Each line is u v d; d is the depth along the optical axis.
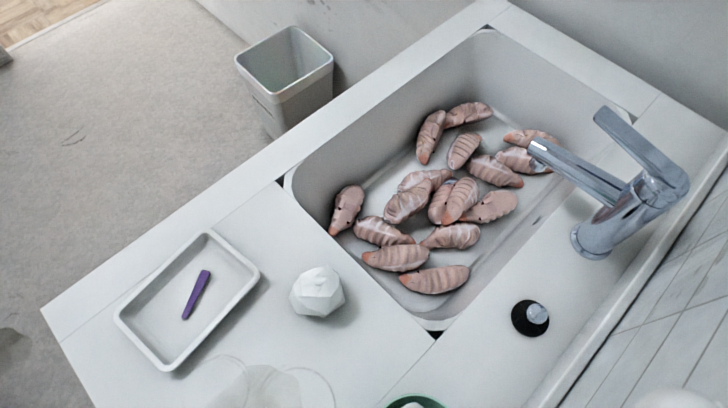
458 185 0.601
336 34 1.210
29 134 1.545
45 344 1.178
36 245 1.327
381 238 0.581
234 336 0.422
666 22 0.557
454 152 0.638
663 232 0.439
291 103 1.241
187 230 0.479
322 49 1.255
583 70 0.606
